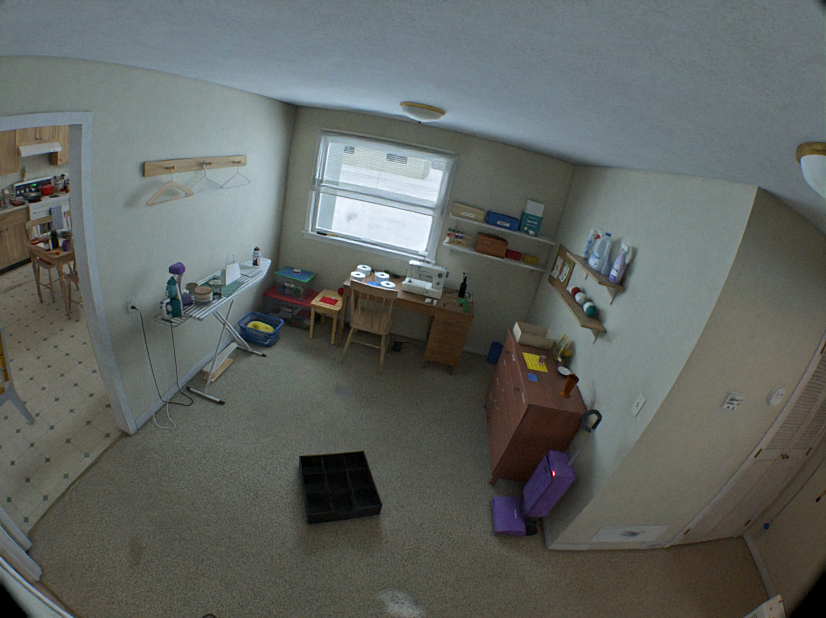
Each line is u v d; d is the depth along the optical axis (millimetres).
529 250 3526
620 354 1779
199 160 2090
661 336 1441
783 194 811
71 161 1175
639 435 1388
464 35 668
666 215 1570
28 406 1591
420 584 1500
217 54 1118
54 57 791
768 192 909
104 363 1623
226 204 2611
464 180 3366
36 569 680
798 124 351
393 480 2179
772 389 1193
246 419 2365
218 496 1712
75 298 3002
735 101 444
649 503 1558
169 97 1622
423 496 2095
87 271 1389
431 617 1319
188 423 2146
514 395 2263
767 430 1288
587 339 2245
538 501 1756
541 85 906
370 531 1775
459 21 592
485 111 1653
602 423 1752
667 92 582
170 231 2015
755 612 699
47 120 895
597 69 628
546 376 2249
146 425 1984
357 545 1669
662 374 1359
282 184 3533
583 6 391
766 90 335
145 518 1386
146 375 2000
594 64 607
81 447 1578
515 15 500
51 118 912
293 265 3946
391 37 780
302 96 2430
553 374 2289
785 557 1076
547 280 3400
